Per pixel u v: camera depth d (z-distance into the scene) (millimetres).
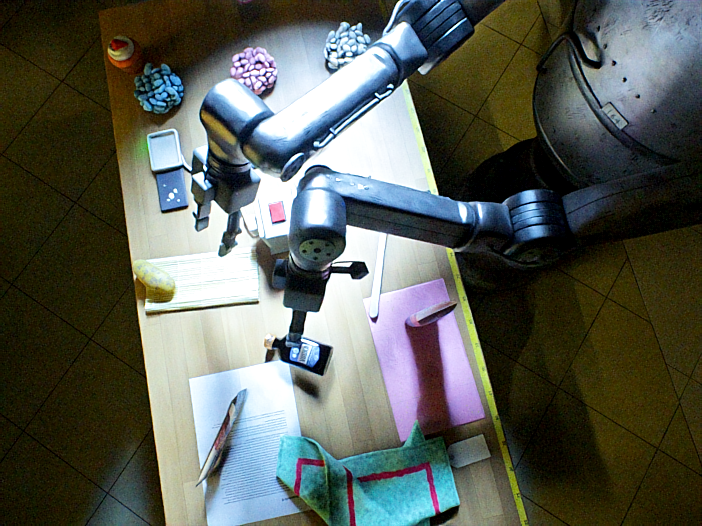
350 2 1002
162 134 934
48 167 1906
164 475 818
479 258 1499
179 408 840
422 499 792
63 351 1757
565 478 1640
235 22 997
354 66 582
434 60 631
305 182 552
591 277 1780
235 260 884
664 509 1615
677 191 524
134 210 916
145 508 1643
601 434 1667
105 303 1791
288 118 523
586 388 1699
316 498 788
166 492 812
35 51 2015
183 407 840
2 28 2041
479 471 811
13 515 1645
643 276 1778
